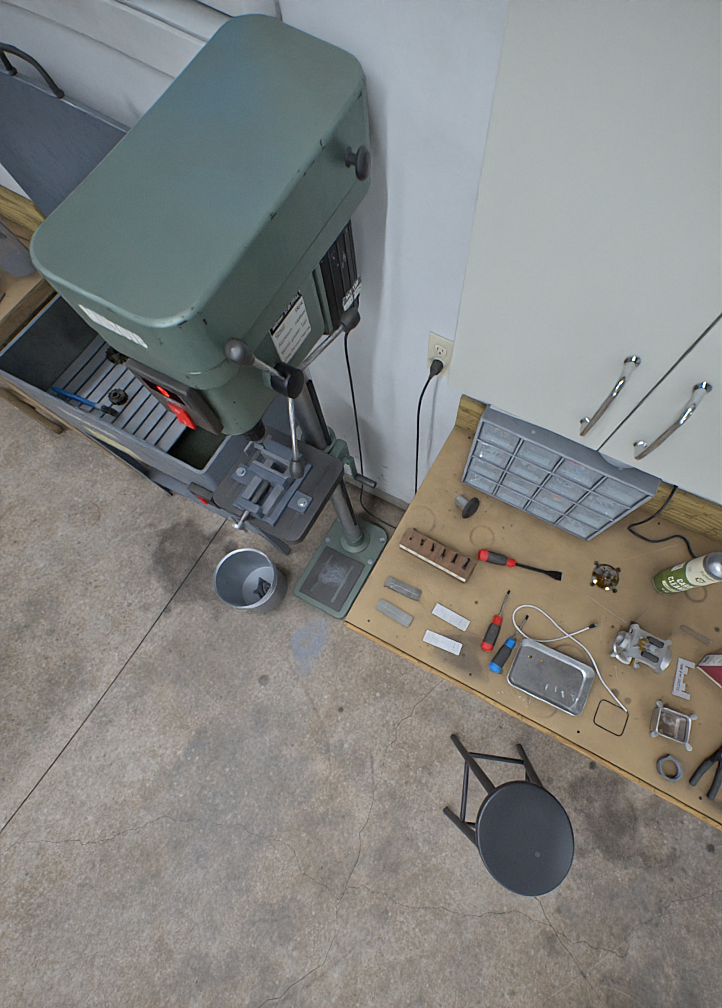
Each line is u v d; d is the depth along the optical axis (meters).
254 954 1.597
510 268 0.485
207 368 0.522
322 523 2.058
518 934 1.613
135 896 1.647
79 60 0.812
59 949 1.610
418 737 1.795
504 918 1.625
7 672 1.868
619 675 0.998
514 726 1.808
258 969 1.586
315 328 0.735
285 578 1.983
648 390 0.540
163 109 0.532
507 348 0.587
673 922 1.630
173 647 1.895
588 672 0.989
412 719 1.815
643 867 1.673
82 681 1.856
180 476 1.363
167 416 1.376
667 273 0.418
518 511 1.111
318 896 1.642
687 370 0.494
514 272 0.487
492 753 1.779
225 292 0.484
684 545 1.086
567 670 0.999
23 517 2.062
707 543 1.088
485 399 0.705
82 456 2.153
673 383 0.516
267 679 1.859
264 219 0.494
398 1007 1.558
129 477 2.123
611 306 0.469
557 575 1.061
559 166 0.387
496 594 1.050
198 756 1.774
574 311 0.493
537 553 1.080
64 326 1.364
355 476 1.219
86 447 2.167
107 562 2.003
